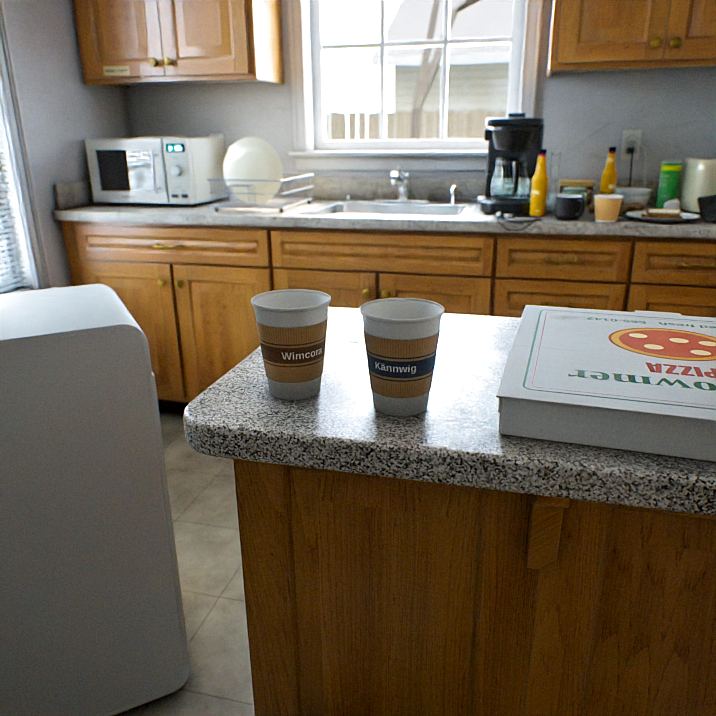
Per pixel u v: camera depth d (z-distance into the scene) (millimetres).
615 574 746
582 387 646
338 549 825
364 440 636
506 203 2306
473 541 780
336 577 841
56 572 1231
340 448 639
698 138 2494
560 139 2614
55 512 1196
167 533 1319
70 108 2654
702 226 2025
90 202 2776
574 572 751
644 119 2518
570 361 719
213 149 2775
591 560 740
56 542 1214
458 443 628
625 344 773
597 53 2202
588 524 727
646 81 2475
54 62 2547
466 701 864
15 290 2521
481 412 697
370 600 839
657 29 2137
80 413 1165
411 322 640
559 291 2220
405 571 811
